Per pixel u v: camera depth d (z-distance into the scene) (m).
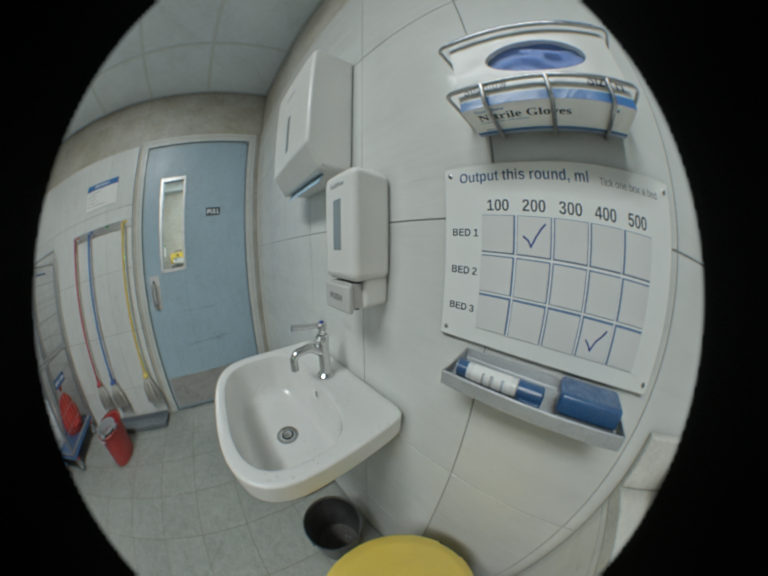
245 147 1.320
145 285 0.946
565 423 0.119
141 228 0.844
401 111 0.316
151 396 0.923
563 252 0.164
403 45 0.261
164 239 2.453
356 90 0.398
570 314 0.164
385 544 0.284
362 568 0.224
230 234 1.410
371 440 0.353
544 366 0.200
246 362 0.595
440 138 0.272
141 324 0.930
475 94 0.149
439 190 0.296
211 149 1.126
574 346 0.160
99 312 0.587
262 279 1.522
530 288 0.205
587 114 0.071
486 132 0.197
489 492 0.261
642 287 0.074
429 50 0.227
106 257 0.614
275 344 1.438
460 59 0.143
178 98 0.729
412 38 0.239
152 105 0.561
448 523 0.342
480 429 0.284
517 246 0.211
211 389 1.420
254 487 0.227
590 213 0.126
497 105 0.138
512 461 0.232
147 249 0.924
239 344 1.587
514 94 0.117
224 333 1.484
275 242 1.073
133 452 0.542
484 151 0.224
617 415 0.073
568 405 0.126
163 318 1.089
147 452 0.638
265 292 1.475
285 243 0.921
